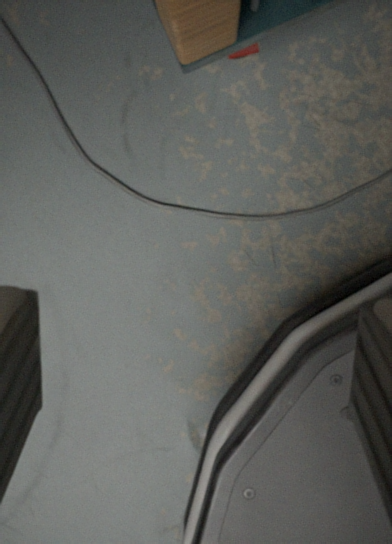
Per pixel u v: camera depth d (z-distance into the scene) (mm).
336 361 553
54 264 815
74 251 813
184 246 810
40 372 151
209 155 803
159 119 802
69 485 830
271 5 652
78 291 816
